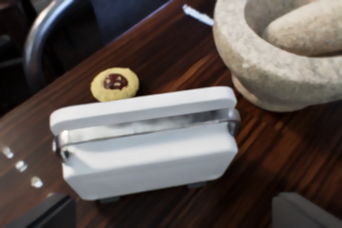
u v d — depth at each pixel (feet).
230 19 1.159
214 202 1.137
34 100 1.403
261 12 1.332
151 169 0.926
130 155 0.880
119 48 1.598
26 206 1.126
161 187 1.134
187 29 1.685
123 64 1.533
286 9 1.356
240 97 1.417
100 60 1.549
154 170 0.940
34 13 3.872
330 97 1.053
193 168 0.993
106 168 0.863
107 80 1.395
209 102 0.894
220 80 1.476
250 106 1.388
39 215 0.271
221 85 1.458
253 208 1.124
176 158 0.885
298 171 1.208
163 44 1.617
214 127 0.928
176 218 1.103
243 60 1.066
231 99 0.903
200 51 1.588
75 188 0.960
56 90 1.437
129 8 1.924
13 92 5.273
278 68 1.017
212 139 0.910
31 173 1.200
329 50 1.122
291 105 1.257
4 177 1.190
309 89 1.018
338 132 1.311
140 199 1.142
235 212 1.116
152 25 1.703
